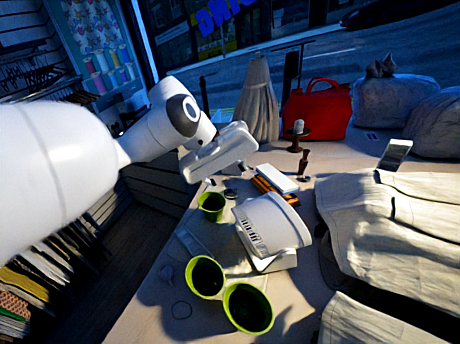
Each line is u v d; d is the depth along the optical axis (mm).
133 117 1375
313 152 790
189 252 608
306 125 827
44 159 84
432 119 461
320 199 504
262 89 869
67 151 95
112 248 1649
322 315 287
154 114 278
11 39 1043
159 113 268
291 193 599
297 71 900
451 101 427
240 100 986
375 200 350
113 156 131
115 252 1596
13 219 74
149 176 1467
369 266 301
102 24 1403
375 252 307
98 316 1156
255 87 880
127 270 1397
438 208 285
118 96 1501
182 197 1320
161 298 512
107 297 1257
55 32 1185
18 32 1065
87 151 106
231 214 672
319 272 400
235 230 609
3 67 1036
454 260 230
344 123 726
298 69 896
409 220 287
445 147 448
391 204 326
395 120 640
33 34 1134
